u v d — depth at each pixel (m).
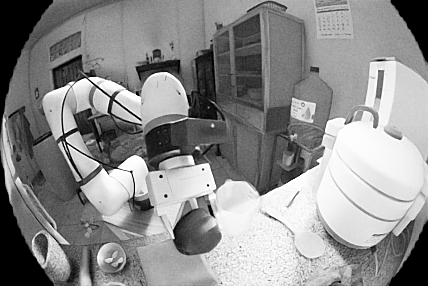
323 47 0.755
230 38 1.095
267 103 0.960
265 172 1.277
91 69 1.796
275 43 0.795
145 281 0.197
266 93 0.925
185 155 0.239
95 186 0.357
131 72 2.417
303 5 0.713
